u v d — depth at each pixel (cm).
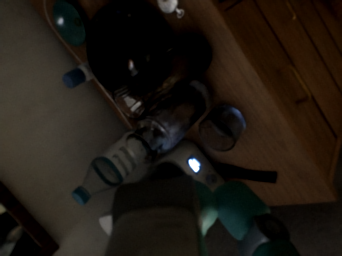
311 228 65.0
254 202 11.6
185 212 5.1
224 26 47.1
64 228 65.3
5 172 61.0
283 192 60.6
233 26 48.2
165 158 65.1
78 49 73.7
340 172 75.0
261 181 62.3
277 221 11.3
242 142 59.2
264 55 55.0
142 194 5.7
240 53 48.2
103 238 70.3
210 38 49.8
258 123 54.2
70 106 75.2
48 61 75.0
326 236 60.5
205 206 9.7
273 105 50.2
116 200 5.7
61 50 78.4
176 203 5.4
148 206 5.5
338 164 78.3
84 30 64.9
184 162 63.4
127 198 5.7
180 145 67.2
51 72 74.6
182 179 5.9
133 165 65.7
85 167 72.8
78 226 67.4
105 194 74.1
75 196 58.5
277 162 56.9
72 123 74.1
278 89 54.5
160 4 50.6
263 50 55.4
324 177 53.3
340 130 70.1
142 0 53.6
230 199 11.8
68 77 65.2
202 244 5.0
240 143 59.7
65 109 74.0
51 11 71.2
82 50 72.9
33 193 63.3
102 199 73.1
